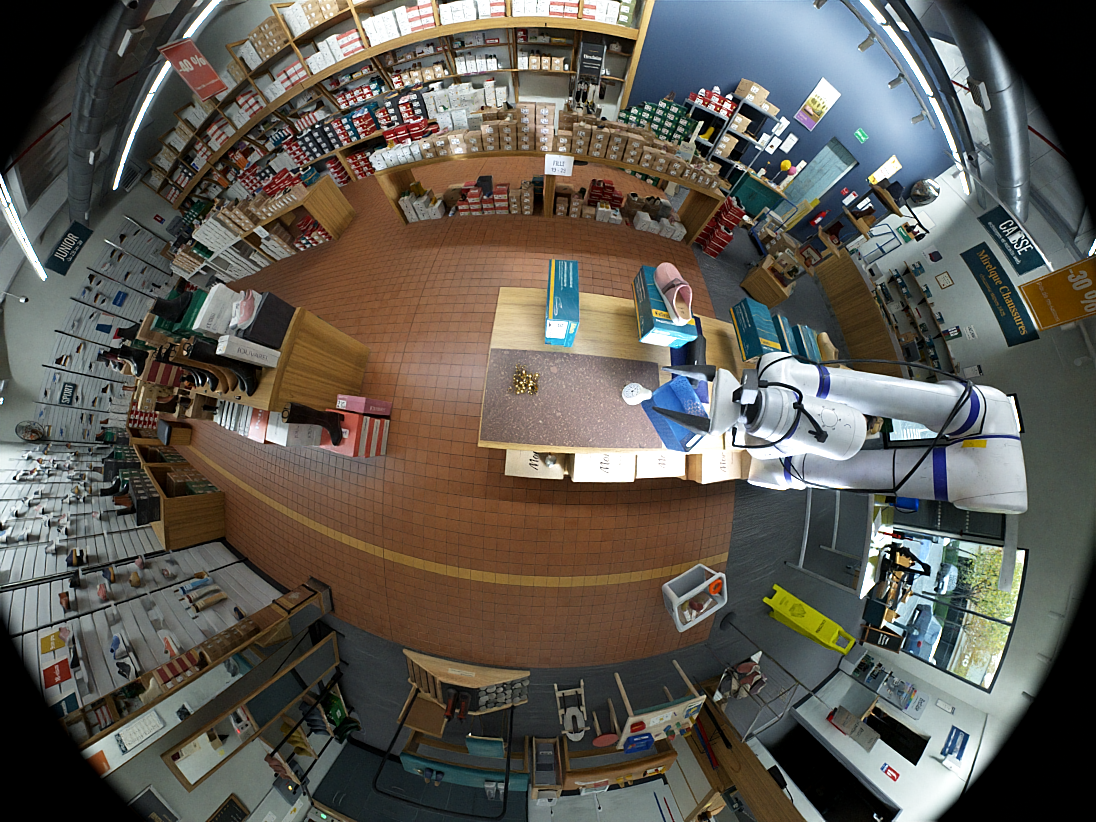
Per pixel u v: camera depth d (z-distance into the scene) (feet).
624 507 4.740
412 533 4.425
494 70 4.328
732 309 2.525
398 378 5.304
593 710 3.018
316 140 4.879
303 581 3.649
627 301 2.980
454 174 7.874
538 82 5.276
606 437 2.523
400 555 4.252
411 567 4.195
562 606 4.105
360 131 5.458
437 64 3.644
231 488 4.014
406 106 4.947
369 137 5.960
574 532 4.590
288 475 4.466
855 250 4.350
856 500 4.471
